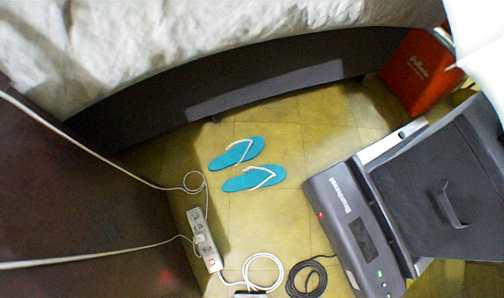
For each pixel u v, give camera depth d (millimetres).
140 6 167
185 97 507
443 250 348
